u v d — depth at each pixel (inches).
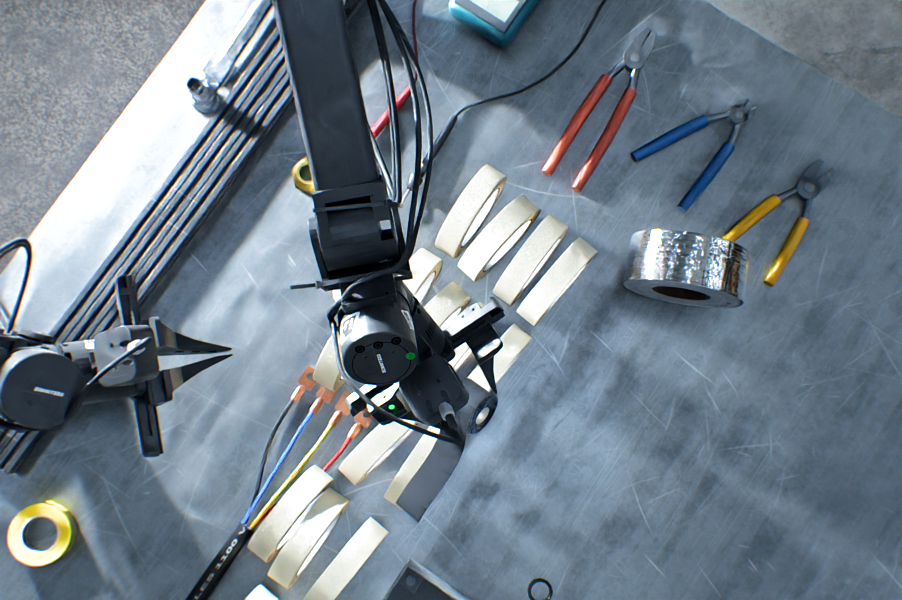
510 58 48.54
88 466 45.75
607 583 45.03
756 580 45.07
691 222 47.40
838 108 48.19
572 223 47.38
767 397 46.23
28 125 82.56
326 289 34.02
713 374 46.37
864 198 47.56
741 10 84.18
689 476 45.71
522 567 45.12
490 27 47.41
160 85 48.31
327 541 45.27
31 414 32.56
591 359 46.46
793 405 46.18
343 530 45.34
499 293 44.19
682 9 48.89
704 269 42.00
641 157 47.43
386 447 41.60
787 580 45.08
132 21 83.85
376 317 32.61
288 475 45.69
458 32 48.72
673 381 46.32
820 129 48.04
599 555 45.21
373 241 32.51
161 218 46.56
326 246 32.42
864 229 47.35
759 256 47.17
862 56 83.61
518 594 44.96
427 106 33.45
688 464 45.79
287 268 47.05
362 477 43.00
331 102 31.63
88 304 45.99
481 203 43.10
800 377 46.36
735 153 47.88
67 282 46.94
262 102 47.37
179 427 45.99
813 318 46.75
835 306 46.83
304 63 31.31
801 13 84.14
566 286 46.23
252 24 47.73
